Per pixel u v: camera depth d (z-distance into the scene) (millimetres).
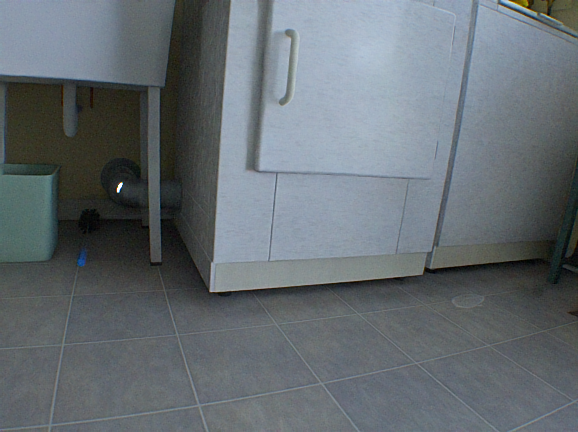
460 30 1047
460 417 654
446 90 1080
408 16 943
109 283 1039
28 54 906
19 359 680
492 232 1371
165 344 796
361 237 1097
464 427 629
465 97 1165
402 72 978
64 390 623
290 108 891
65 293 953
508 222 1393
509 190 1350
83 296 950
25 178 1035
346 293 1136
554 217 1505
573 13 1493
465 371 794
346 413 649
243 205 940
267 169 910
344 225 1065
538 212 1452
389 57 953
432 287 1238
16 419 542
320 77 899
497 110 1230
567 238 1317
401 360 821
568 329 1010
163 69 1050
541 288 1307
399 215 1129
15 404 572
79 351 734
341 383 729
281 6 822
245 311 973
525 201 1403
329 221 1043
